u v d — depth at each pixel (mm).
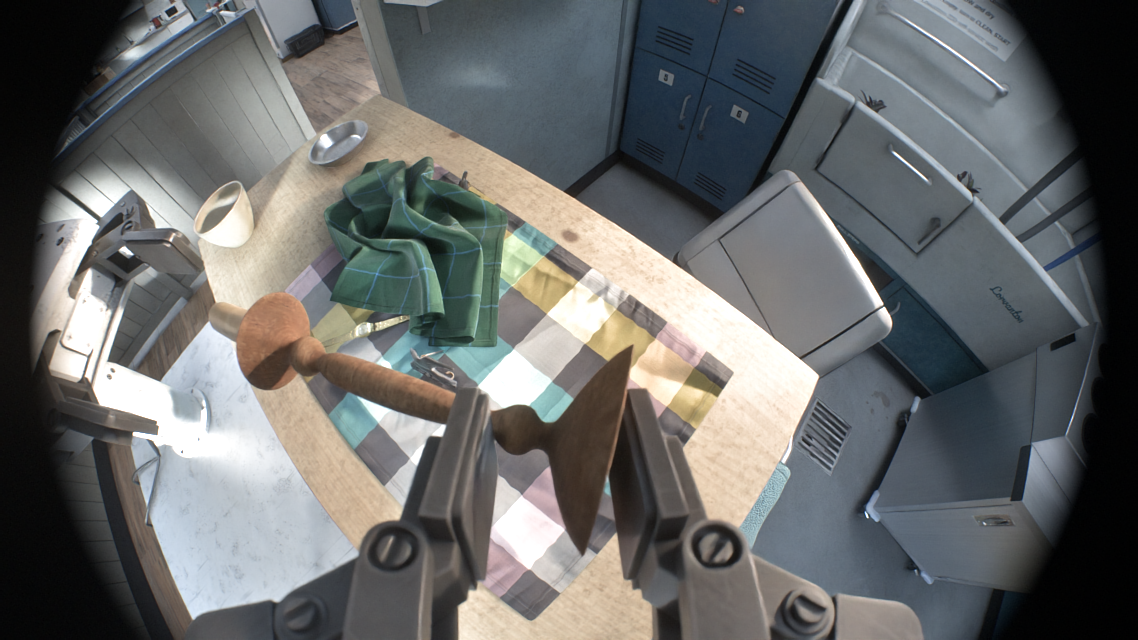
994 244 605
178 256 107
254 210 434
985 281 685
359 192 413
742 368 344
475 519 65
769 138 1062
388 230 364
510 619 241
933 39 690
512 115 959
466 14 601
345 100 2087
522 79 882
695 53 998
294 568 331
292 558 337
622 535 75
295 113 1382
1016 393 573
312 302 364
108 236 89
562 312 365
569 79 1029
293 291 370
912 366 1136
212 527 332
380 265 374
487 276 380
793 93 874
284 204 436
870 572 900
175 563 291
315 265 386
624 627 239
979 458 591
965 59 645
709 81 1053
